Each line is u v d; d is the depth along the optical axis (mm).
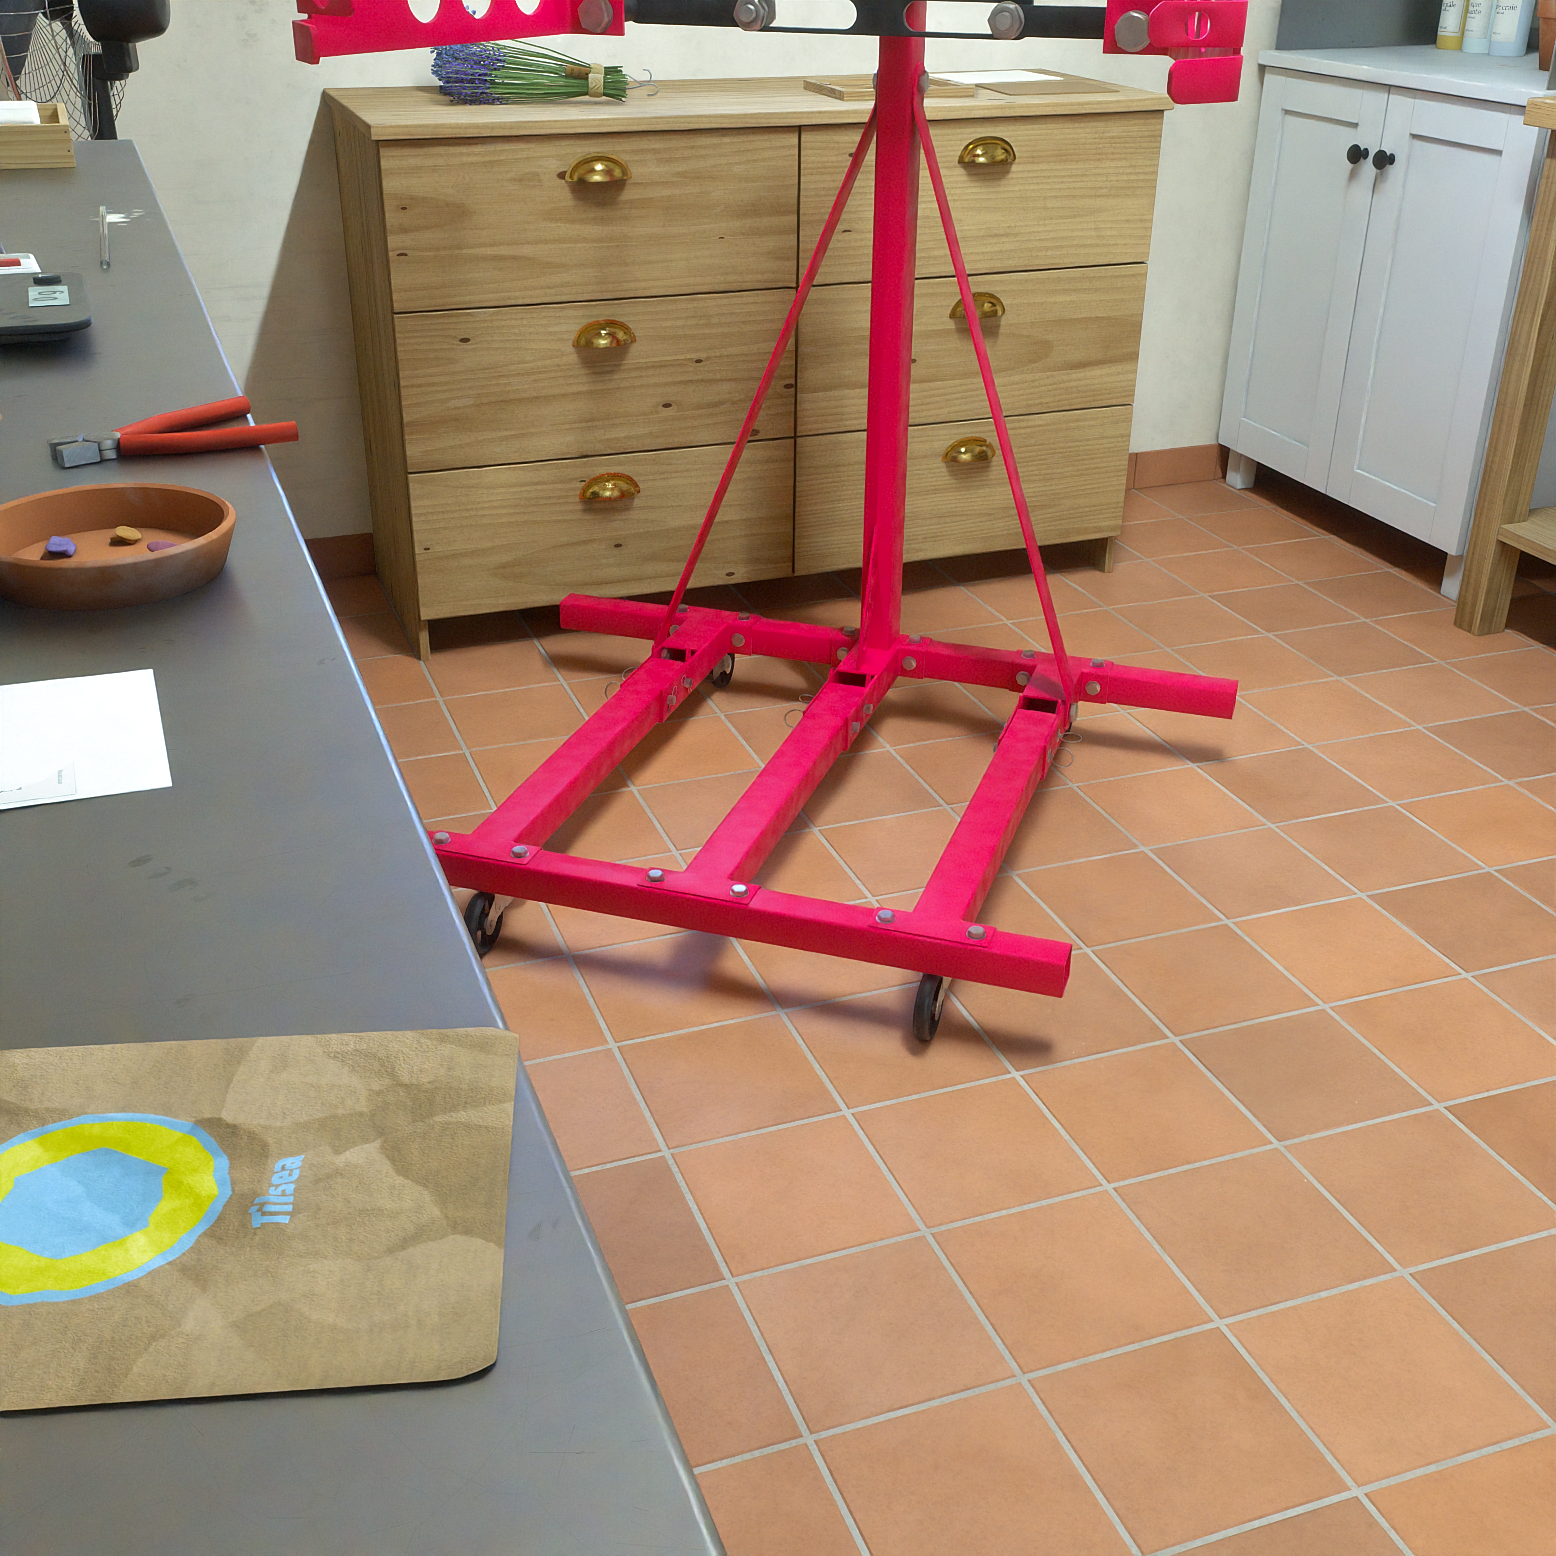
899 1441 1521
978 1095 1949
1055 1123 1909
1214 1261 1721
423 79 3033
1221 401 3856
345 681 689
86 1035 480
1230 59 1644
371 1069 465
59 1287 394
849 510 3133
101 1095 455
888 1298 1672
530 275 2770
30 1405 364
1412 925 2273
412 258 2699
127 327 1201
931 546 3221
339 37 1978
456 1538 338
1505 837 2483
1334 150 3384
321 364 3170
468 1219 413
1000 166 2963
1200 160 3599
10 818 588
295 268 3089
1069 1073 1986
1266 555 3497
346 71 2988
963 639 3103
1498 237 3018
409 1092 456
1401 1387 1583
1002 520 3250
